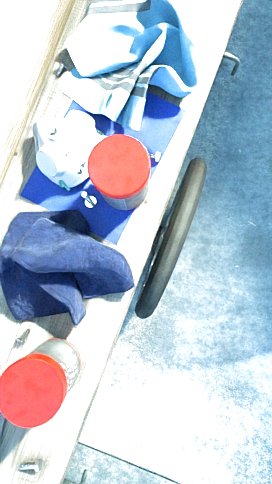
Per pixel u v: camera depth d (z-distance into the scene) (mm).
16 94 394
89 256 358
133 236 417
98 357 404
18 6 404
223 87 1036
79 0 446
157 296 585
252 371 959
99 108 410
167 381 961
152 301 597
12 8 404
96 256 360
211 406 952
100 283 402
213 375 960
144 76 381
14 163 428
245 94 1033
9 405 308
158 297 591
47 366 311
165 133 428
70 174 395
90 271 369
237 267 986
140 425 951
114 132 429
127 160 327
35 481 393
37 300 397
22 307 397
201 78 431
